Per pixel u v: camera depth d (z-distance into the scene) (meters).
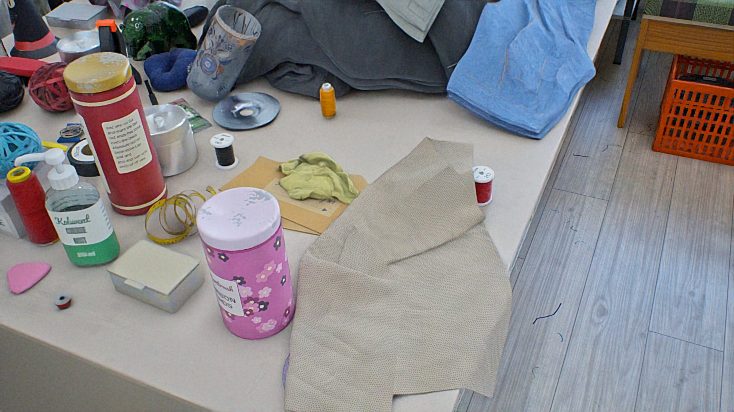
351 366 0.731
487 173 0.922
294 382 0.710
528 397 1.653
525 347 1.768
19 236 0.924
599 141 2.460
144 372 0.747
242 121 1.119
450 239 0.884
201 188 0.997
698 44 2.231
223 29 1.073
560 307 1.867
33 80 1.136
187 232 0.907
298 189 0.965
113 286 0.851
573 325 1.817
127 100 0.855
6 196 0.886
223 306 0.754
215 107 1.157
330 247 0.880
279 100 1.180
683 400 1.628
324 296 0.808
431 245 0.877
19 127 0.897
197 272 0.830
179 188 1.000
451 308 0.797
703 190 2.223
